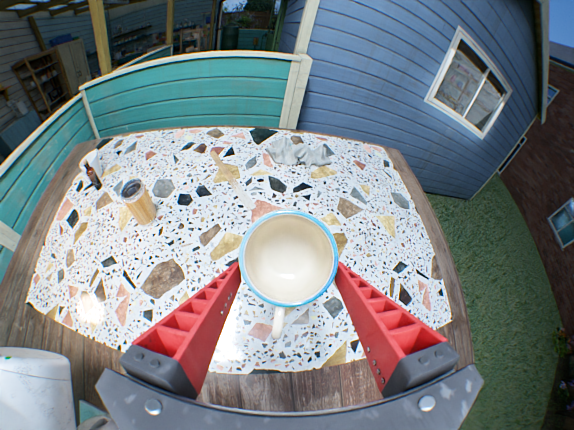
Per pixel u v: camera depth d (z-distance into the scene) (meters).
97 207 0.442
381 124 1.364
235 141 0.722
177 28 2.651
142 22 2.113
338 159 0.768
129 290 0.351
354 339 0.398
